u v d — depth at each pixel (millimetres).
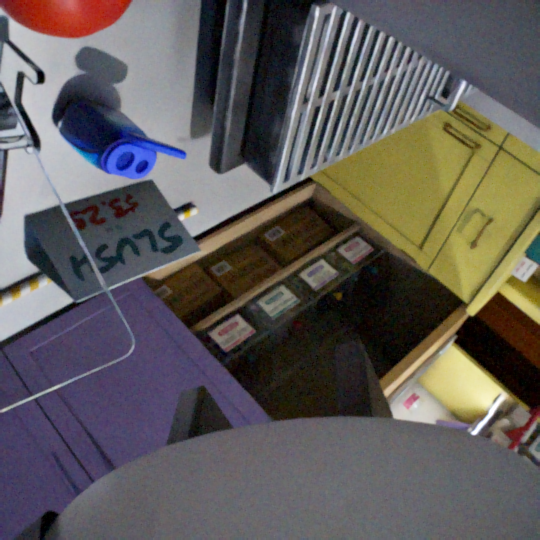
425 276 1947
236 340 1677
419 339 2123
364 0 207
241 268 2006
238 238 2009
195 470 55
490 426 1905
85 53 254
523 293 1785
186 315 1785
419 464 50
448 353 2036
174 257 330
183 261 1844
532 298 1776
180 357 1548
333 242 1988
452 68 195
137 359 1523
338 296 1864
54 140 277
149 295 1662
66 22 179
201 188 400
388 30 208
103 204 325
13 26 219
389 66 332
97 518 56
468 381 2023
